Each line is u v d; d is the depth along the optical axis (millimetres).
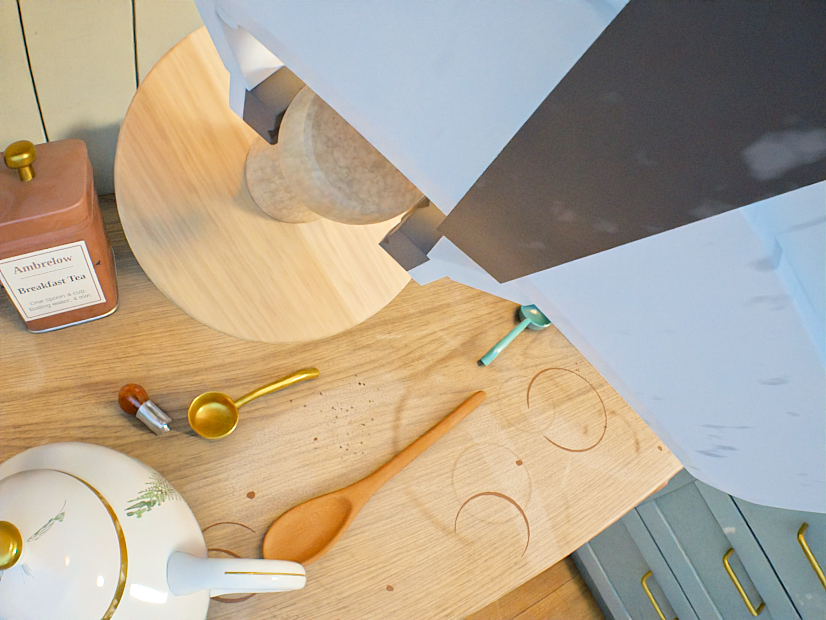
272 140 98
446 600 280
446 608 276
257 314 136
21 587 117
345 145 81
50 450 180
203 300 126
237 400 308
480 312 456
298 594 256
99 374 298
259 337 137
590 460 386
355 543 289
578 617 1091
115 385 298
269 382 344
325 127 78
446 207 61
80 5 253
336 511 292
